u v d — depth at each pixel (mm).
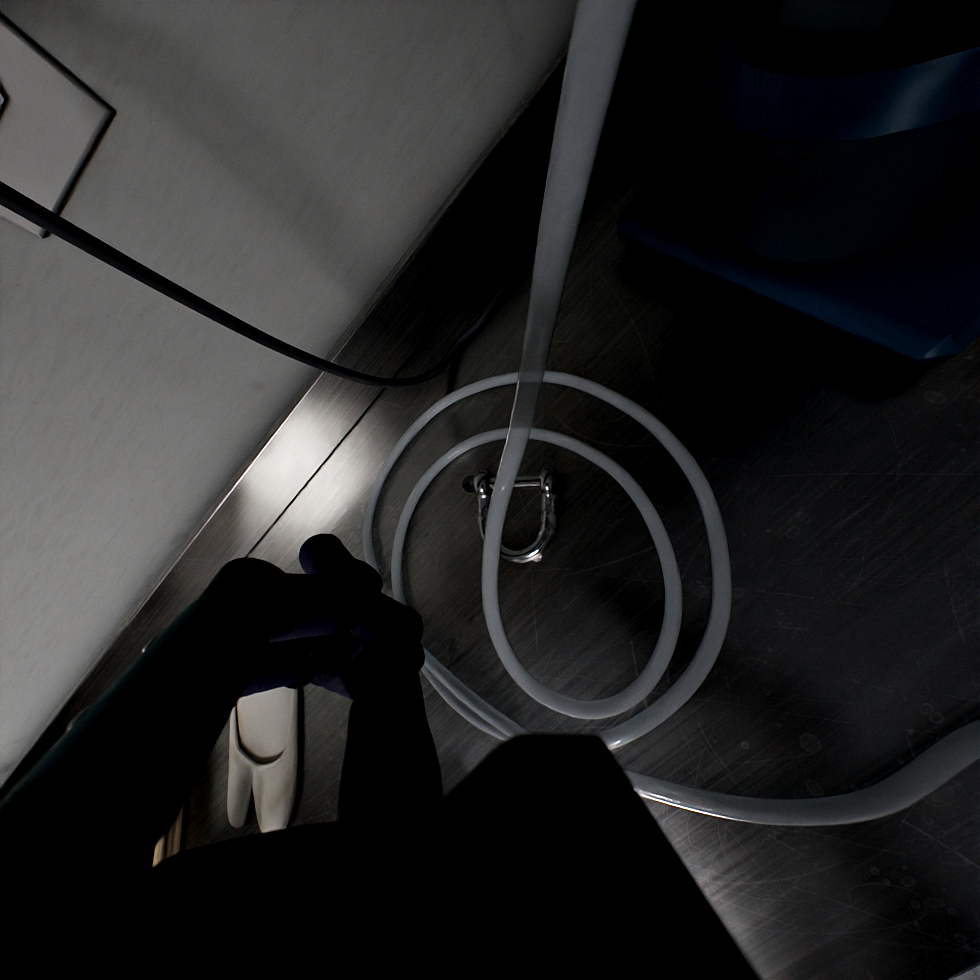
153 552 323
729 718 171
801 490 177
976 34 90
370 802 50
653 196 216
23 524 246
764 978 148
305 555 91
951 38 94
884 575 158
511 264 294
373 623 72
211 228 202
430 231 260
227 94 174
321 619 63
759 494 184
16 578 267
